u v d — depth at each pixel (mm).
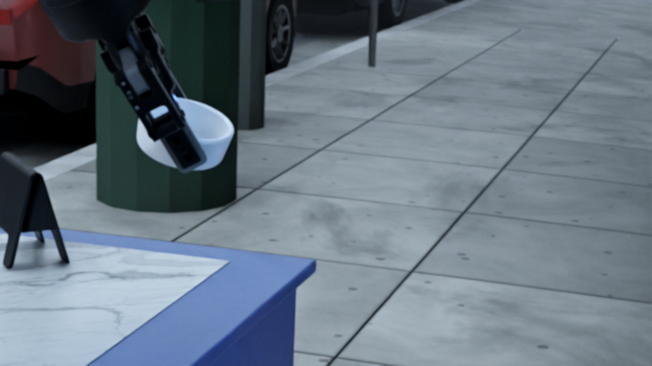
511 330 4043
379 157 6370
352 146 6600
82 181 5766
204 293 1050
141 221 5147
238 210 5336
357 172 6045
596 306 4289
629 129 7368
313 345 3879
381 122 7247
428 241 4971
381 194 5655
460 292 4389
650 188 5960
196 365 909
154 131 901
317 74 8859
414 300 4296
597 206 5587
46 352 917
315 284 4432
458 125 7243
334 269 4599
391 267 4639
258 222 5167
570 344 3937
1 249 1154
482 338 3969
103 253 1147
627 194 5824
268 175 5940
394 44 10546
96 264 1116
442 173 6081
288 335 1148
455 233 5090
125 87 875
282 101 7801
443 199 5604
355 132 6950
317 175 5964
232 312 1008
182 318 993
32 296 1032
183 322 984
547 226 5237
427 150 6566
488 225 5220
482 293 4385
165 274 1092
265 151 6431
